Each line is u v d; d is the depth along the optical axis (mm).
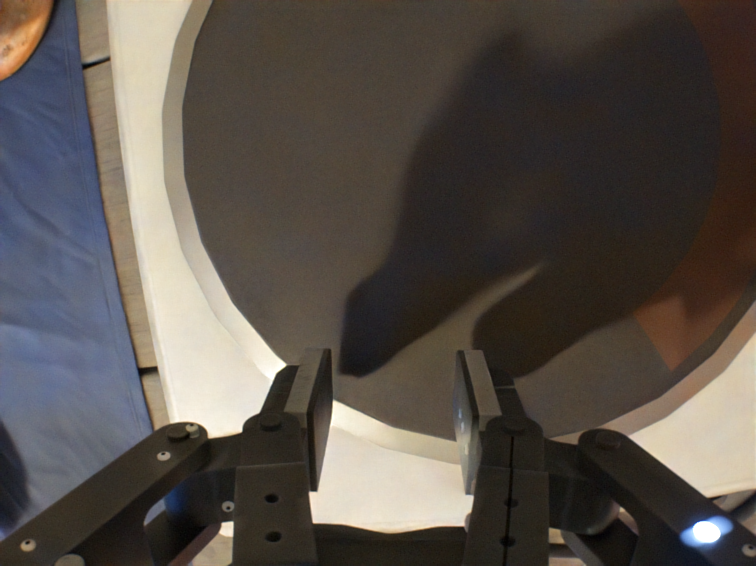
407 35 157
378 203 165
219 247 174
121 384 267
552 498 112
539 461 106
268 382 190
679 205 153
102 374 268
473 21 154
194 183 172
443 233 164
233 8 163
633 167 154
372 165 164
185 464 107
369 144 163
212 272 182
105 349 265
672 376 160
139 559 96
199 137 170
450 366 169
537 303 163
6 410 281
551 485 111
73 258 261
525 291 163
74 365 270
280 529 82
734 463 172
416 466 187
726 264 153
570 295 161
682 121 150
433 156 163
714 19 143
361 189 165
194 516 113
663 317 158
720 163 149
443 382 170
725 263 153
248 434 115
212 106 168
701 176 151
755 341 165
